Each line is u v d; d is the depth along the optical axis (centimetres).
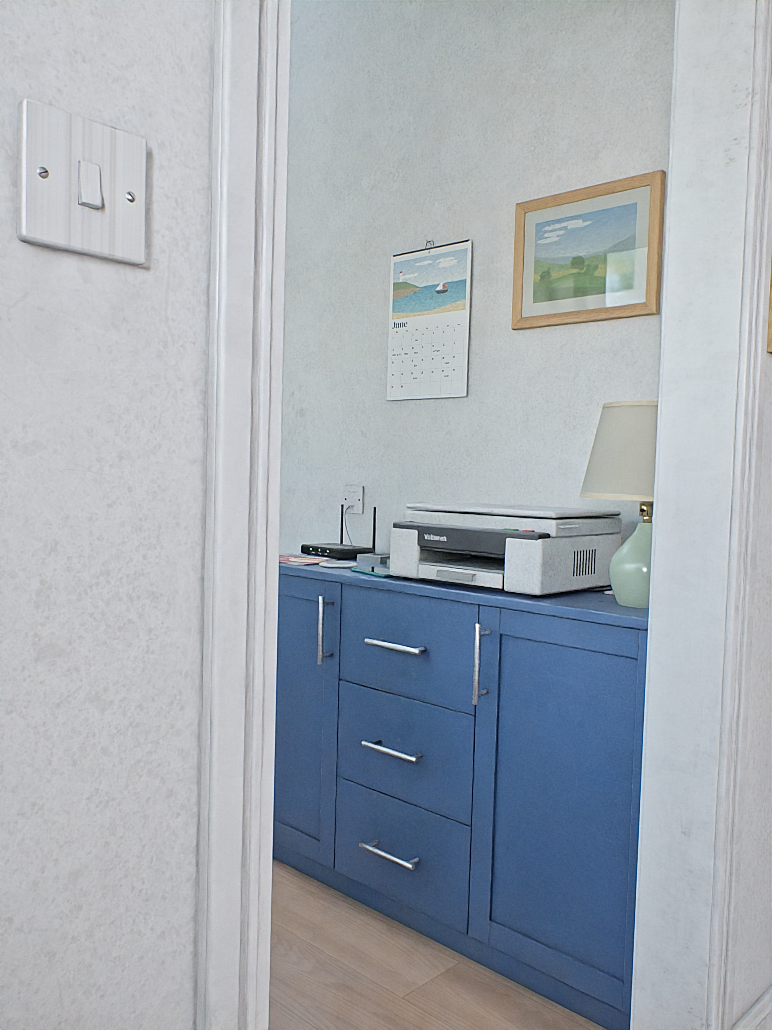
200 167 63.6
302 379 285.6
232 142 63.2
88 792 60.0
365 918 209.5
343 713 215.2
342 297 271.9
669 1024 144.3
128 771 62.2
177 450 63.6
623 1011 163.7
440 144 243.5
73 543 58.2
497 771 184.0
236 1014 68.1
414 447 252.2
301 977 184.3
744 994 152.3
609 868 166.1
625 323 205.5
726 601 136.8
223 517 64.5
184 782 65.6
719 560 137.1
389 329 256.9
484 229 233.5
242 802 67.4
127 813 62.3
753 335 135.1
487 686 184.4
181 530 64.2
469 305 236.4
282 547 294.2
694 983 141.2
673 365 141.8
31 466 55.8
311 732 224.9
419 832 198.5
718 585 137.3
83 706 59.4
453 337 240.2
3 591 55.0
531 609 174.9
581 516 188.2
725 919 140.1
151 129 60.6
